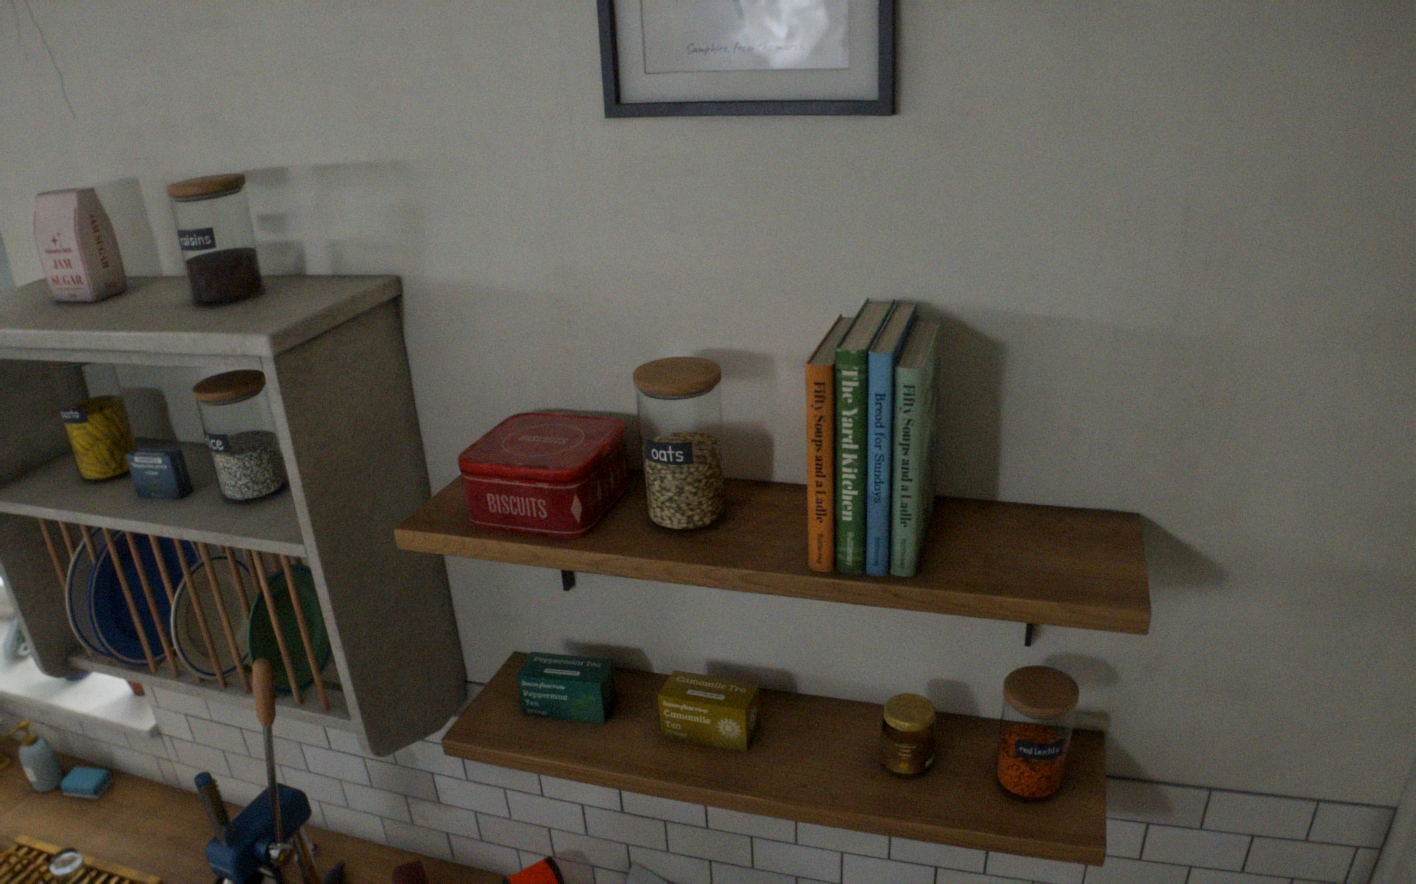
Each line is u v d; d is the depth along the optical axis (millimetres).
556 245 1306
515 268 1337
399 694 1494
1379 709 1232
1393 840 1274
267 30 1293
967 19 1049
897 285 1198
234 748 1975
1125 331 1139
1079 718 1372
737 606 1461
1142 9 991
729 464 1367
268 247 1442
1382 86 948
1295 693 1259
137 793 2089
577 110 1220
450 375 1440
